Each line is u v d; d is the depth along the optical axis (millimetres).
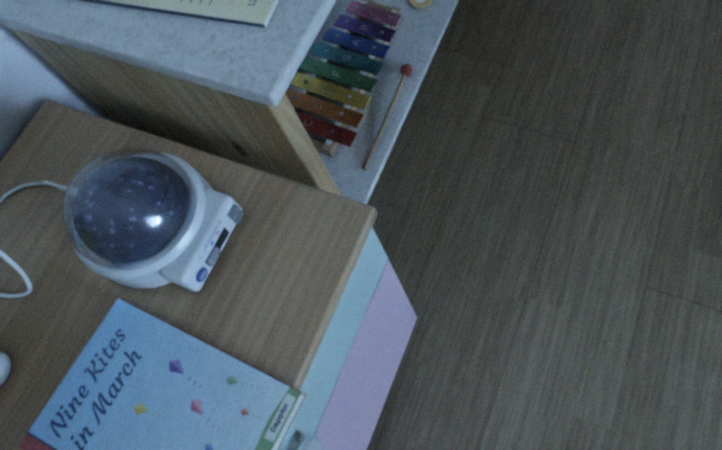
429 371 1038
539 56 1309
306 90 980
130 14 552
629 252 1099
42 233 595
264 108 538
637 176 1163
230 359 507
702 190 1139
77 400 504
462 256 1124
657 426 968
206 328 537
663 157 1176
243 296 547
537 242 1123
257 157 675
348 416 748
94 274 570
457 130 1245
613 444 962
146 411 495
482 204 1167
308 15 532
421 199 1183
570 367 1020
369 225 572
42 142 644
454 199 1177
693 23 1310
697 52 1276
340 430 730
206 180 605
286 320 534
